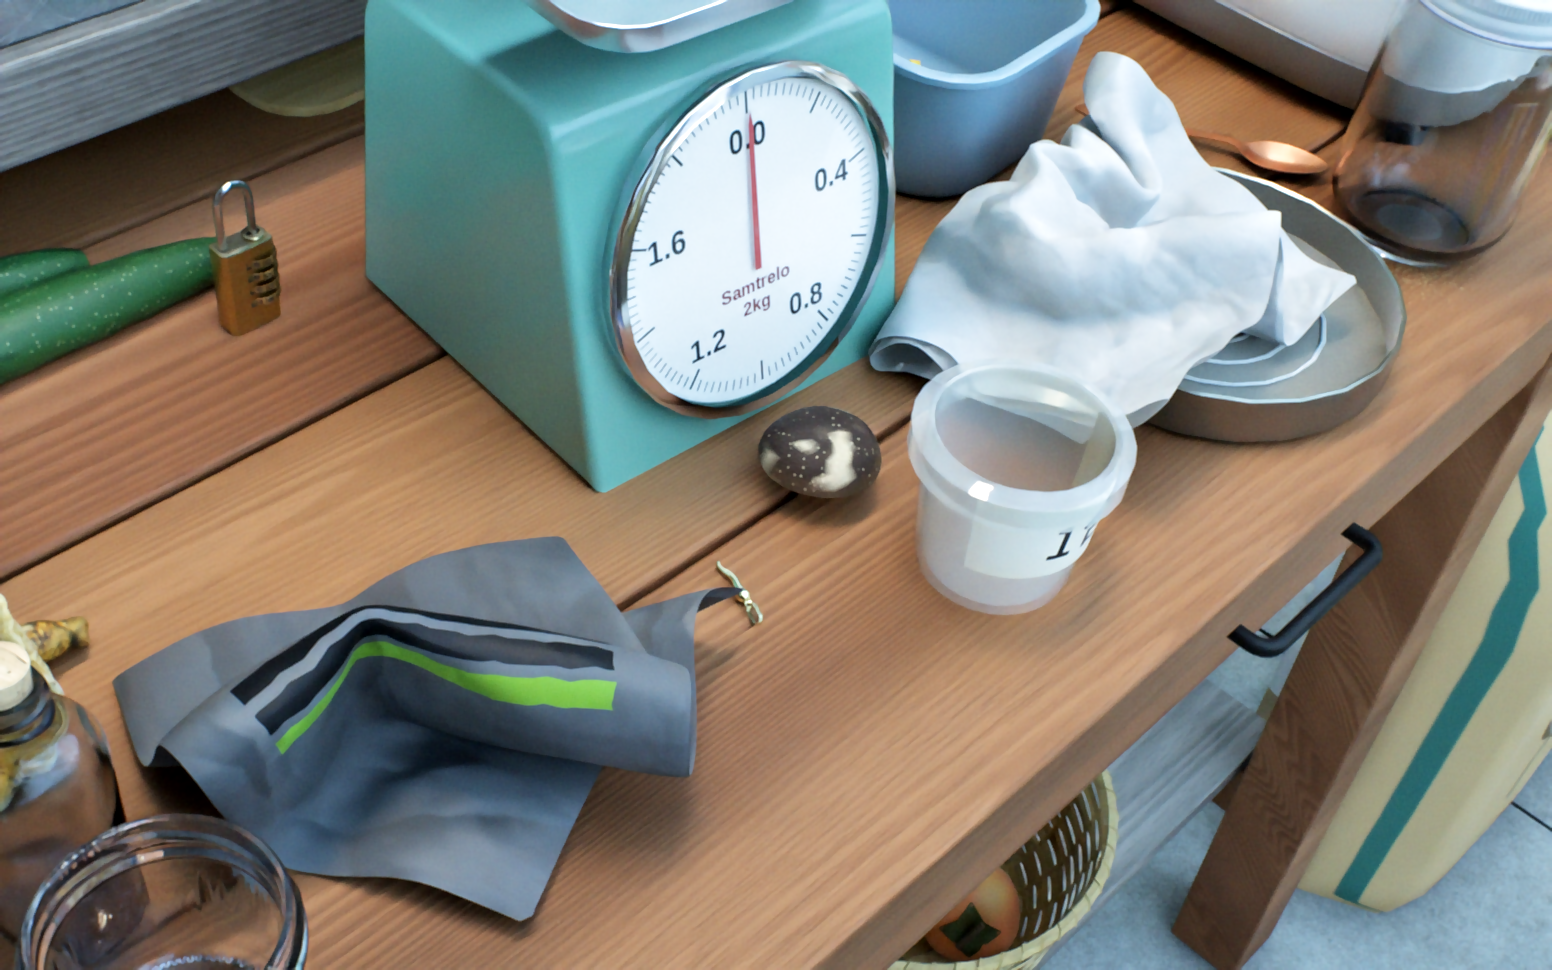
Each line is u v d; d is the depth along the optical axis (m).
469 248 0.622
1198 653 0.630
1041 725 0.574
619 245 0.575
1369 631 1.161
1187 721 1.336
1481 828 1.520
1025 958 1.064
